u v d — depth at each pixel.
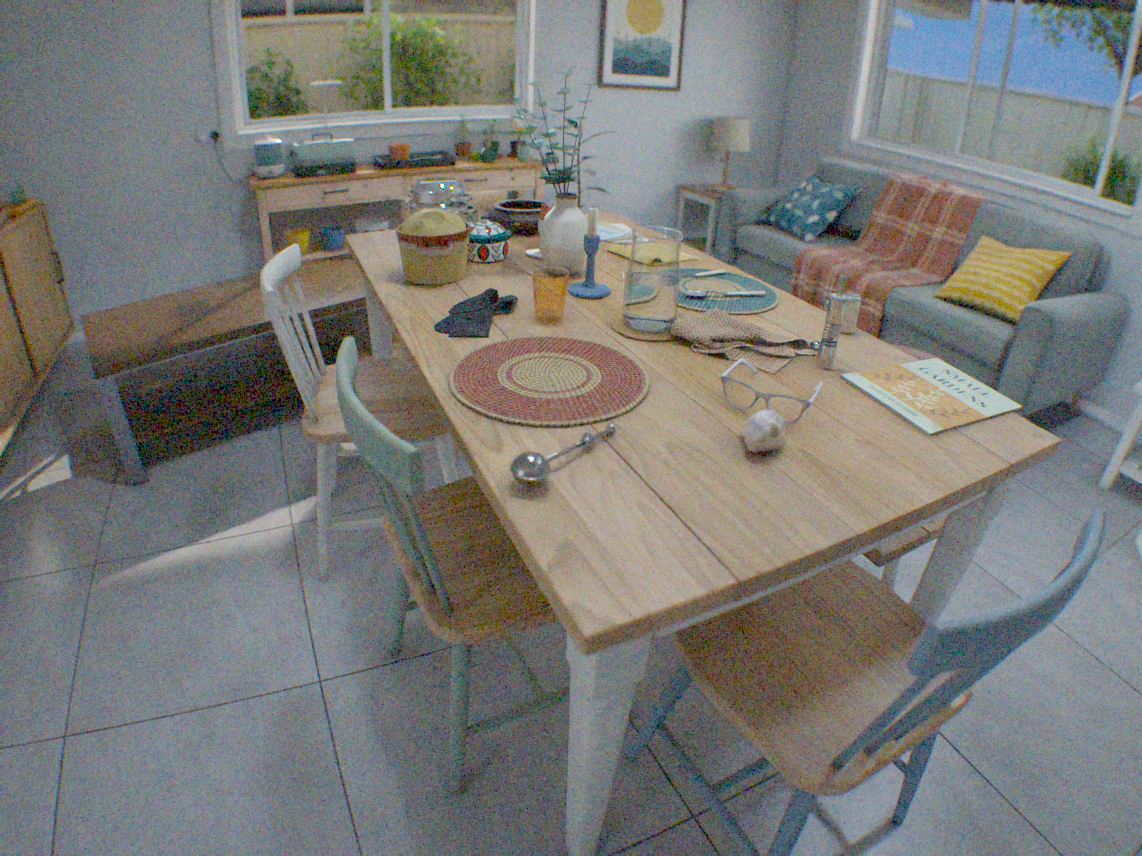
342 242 3.077
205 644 1.383
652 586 0.637
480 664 1.411
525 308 1.310
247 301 2.185
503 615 0.977
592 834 0.948
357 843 1.012
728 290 1.456
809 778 0.730
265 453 2.116
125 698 1.215
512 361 1.073
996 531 1.857
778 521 0.733
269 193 2.748
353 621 1.498
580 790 0.848
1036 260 2.351
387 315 1.287
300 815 1.046
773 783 1.150
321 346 2.520
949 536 1.055
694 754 1.216
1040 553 1.755
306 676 1.339
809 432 0.916
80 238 2.698
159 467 2.002
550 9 3.163
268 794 1.075
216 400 2.102
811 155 3.969
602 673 0.685
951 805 1.072
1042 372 2.094
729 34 3.651
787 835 0.799
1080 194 2.512
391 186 2.984
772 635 0.950
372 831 1.036
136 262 2.882
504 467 0.813
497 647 1.458
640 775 1.173
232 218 3.008
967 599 1.595
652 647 1.473
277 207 2.795
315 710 1.262
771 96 3.993
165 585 1.536
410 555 1.017
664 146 3.858
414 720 1.265
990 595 1.605
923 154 3.281
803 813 0.780
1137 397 2.379
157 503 1.833
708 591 0.632
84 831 0.933
